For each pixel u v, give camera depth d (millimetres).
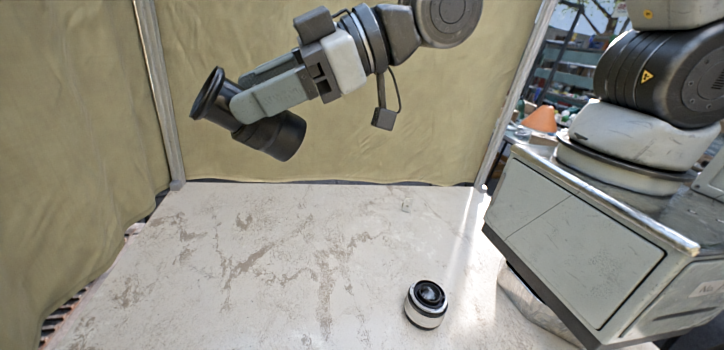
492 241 516
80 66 362
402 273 487
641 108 339
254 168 663
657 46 317
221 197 601
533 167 428
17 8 266
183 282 404
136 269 411
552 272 389
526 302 438
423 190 776
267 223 549
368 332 381
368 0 559
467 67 674
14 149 278
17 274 295
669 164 329
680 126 324
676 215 304
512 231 461
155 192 570
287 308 394
